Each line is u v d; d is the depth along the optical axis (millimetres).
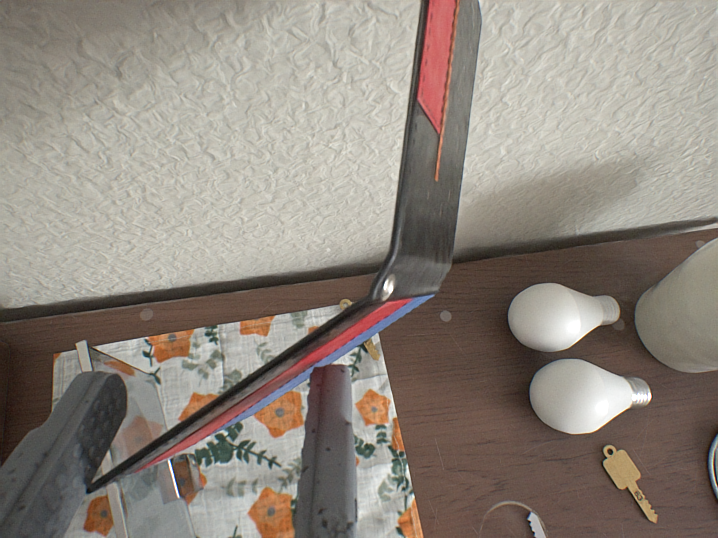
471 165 345
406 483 397
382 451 406
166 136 267
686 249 491
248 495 388
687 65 280
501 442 413
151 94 237
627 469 406
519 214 435
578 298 413
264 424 411
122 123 253
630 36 251
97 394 134
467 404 424
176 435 118
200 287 478
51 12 190
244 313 449
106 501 385
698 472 410
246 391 118
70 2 188
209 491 389
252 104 255
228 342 436
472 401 426
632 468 407
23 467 113
